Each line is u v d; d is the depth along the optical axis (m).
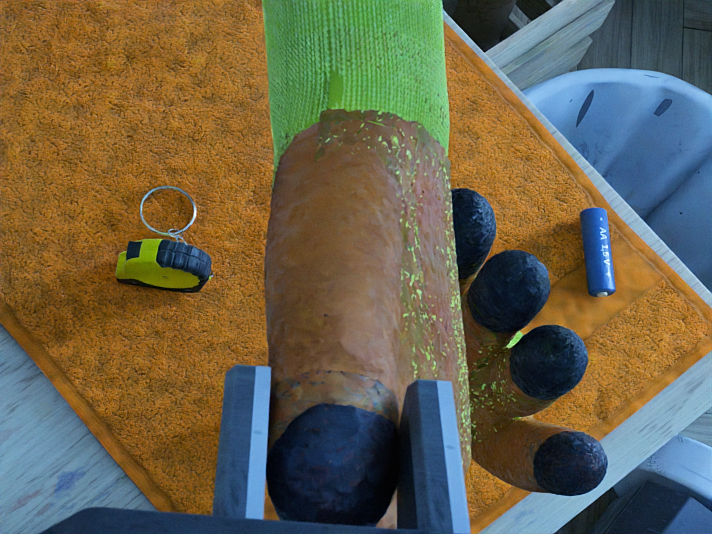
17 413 0.782
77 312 0.799
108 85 0.844
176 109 0.844
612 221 0.850
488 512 0.787
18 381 0.788
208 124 0.843
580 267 0.839
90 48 0.851
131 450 0.778
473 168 0.852
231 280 0.814
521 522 0.792
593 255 0.827
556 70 1.575
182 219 0.823
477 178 0.850
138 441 0.780
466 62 0.873
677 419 0.820
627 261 0.843
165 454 0.779
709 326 0.835
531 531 0.791
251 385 0.313
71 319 0.798
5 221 0.811
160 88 0.847
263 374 0.317
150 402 0.787
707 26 1.786
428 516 0.283
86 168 0.827
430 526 0.280
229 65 0.856
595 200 0.853
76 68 0.846
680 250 1.541
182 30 0.861
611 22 1.773
